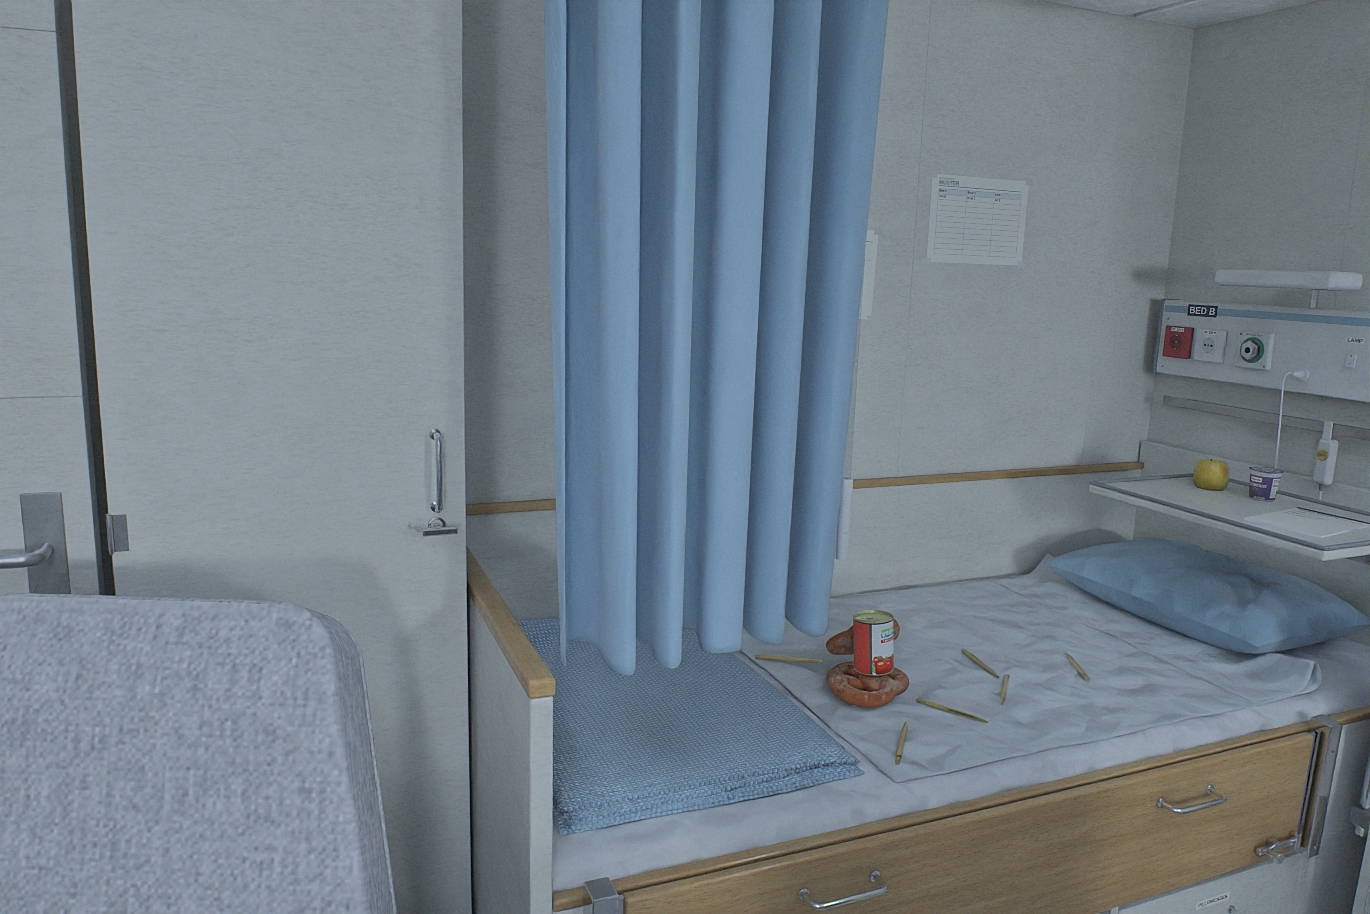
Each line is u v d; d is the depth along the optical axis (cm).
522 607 212.1
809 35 117.8
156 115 123.0
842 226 126.2
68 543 133.1
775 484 129.9
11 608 108.4
